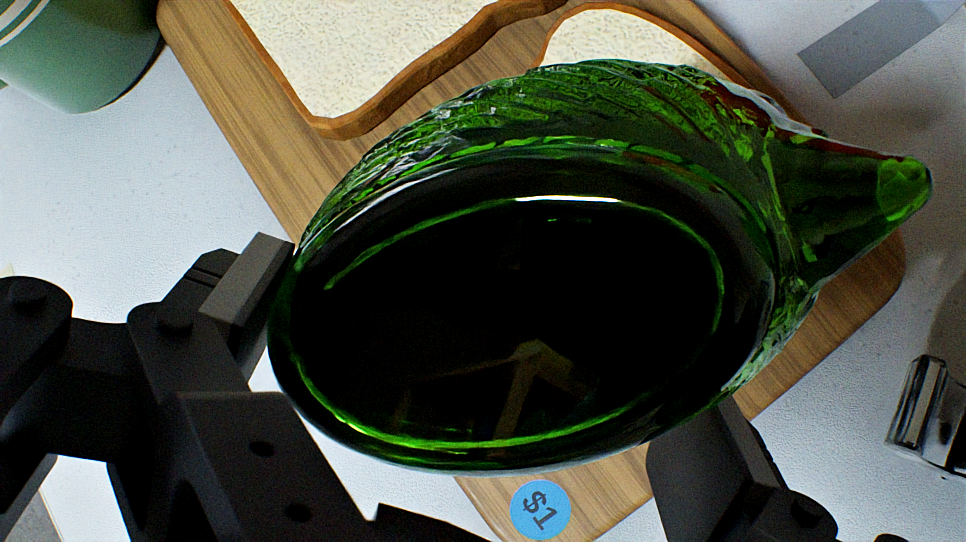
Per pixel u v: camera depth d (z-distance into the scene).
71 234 0.311
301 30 0.272
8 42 0.254
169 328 0.095
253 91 0.285
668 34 0.243
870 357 0.237
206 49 0.295
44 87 0.290
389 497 0.259
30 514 1.108
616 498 0.228
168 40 0.301
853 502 0.228
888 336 0.238
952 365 0.230
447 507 0.255
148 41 0.313
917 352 0.234
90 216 0.311
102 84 0.306
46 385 0.089
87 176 0.316
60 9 0.260
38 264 0.312
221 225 0.296
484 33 0.264
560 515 0.229
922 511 0.222
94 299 0.301
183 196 0.302
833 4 0.266
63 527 0.282
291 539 0.065
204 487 0.070
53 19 0.261
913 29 0.257
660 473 0.146
